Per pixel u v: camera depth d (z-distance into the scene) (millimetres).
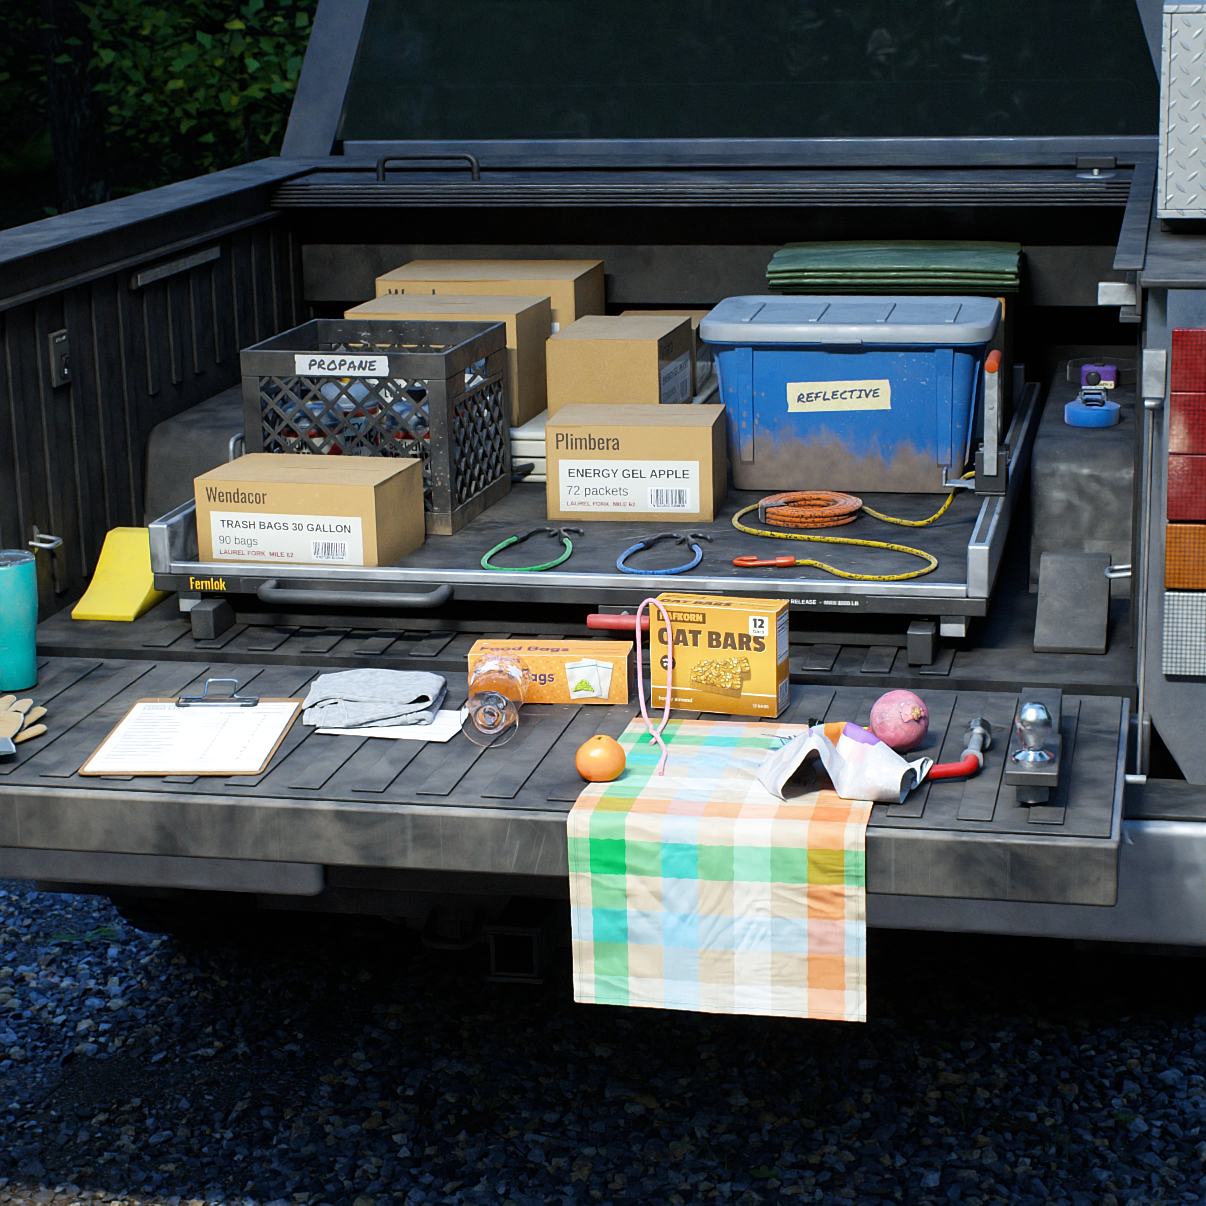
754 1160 3996
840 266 4468
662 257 4920
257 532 3838
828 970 3018
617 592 3711
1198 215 3658
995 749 3240
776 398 4225
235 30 15864
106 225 4102
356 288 5061
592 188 4728
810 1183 3928
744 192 4669
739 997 3049
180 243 4389
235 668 3687
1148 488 3364
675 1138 4070
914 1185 3898
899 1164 3978
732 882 3016
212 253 4554
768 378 4216
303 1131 4120
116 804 3164
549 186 4744
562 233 4949
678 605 3398
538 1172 3976
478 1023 4525
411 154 4810
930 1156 3999
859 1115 4145
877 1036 4438
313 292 5081
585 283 4722
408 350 4427
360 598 3719
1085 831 2956
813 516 4012
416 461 3935
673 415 4139
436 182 4790
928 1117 4119
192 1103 4244
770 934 3023
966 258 4482
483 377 4295
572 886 3060
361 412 4243
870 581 3646
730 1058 4353
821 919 3005
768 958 3030
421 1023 4523
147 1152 4068
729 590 3676
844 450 4232
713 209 4877
